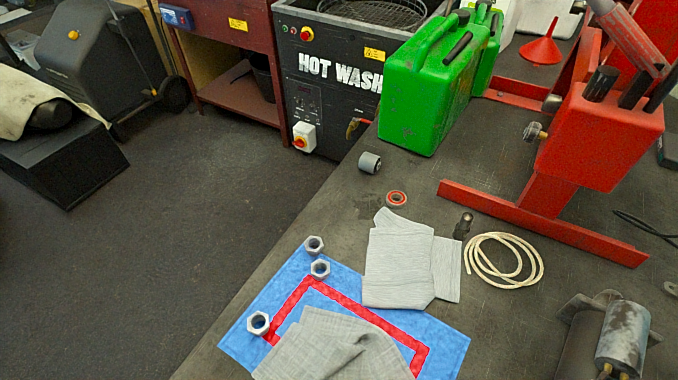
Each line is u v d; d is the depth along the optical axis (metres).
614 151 0.476
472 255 0.709
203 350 0.593
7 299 1.528
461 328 0.612
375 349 0.585
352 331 0.602
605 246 0.677
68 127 1.797
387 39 1.321
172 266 1.626
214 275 1.592
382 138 0.933
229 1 1.605
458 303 0.643
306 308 0.634
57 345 1.396
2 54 3.016
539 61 1.199
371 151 0.920
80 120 1.836
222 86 2.344
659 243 0.722
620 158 0.478
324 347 0.577
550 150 0.520
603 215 0.772
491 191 0.822
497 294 0.653
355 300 0.645
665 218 0.764
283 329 0.611
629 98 0.446
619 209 0.782
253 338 0.602
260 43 1.690
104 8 1.908
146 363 1.347
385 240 0.714
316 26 1.437
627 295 0.649
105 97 2.002
